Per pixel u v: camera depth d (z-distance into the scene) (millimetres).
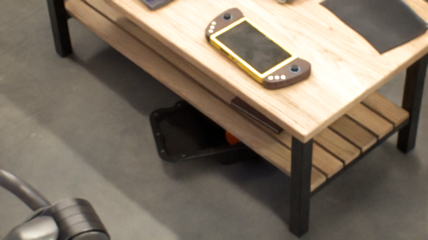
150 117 3024
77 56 3300
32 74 3257
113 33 3127
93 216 1385
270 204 2924
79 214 1376
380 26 2696
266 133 2886
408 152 3026
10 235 1362
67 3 3213
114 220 2903
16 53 3315
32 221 1373
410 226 2866
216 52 2657
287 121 2508
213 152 2933
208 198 2942
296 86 2578
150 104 3167
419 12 2728
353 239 2844
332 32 2691
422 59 2774
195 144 2976
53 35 3258
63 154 3054
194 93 2969
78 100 3184
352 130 2870
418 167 2991
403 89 3178
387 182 2961
